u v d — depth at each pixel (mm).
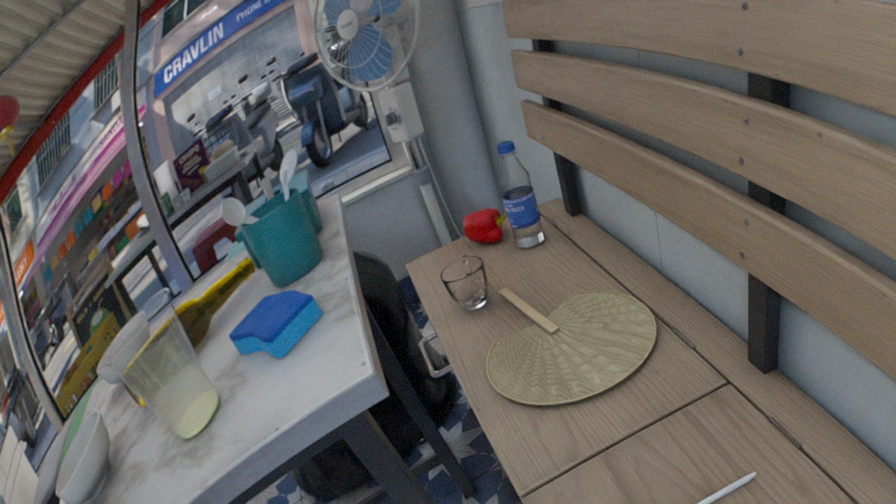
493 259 987
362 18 714
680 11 428
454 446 1295
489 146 1468
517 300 868
